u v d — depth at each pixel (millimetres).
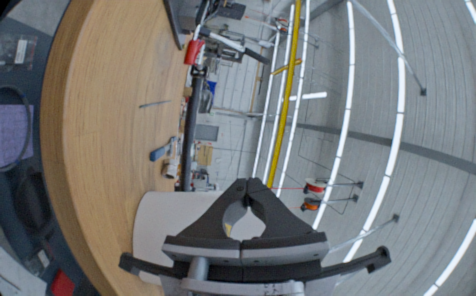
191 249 66
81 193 84
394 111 2277
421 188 1599
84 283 509
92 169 103
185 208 259
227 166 9488
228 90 8324
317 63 4798
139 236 198
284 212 93
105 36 75
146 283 214
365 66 2901
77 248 77
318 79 4789
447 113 1082
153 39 182
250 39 7903
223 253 63
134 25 113
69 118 64
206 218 95
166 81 335
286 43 7061
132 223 202
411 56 1600
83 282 503
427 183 1496
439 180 1255
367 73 2877
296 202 5471
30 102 187
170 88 394
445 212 1001
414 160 1826
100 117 109
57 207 66
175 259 71
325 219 3979
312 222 4475
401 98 1822
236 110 8754
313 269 60
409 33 1430
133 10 95
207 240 70
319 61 4685
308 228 79
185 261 70
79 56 55
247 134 9336
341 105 3831
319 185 2417
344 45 3460
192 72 720
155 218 226
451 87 889
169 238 71
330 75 4211
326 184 2605
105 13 59
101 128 114
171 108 465
